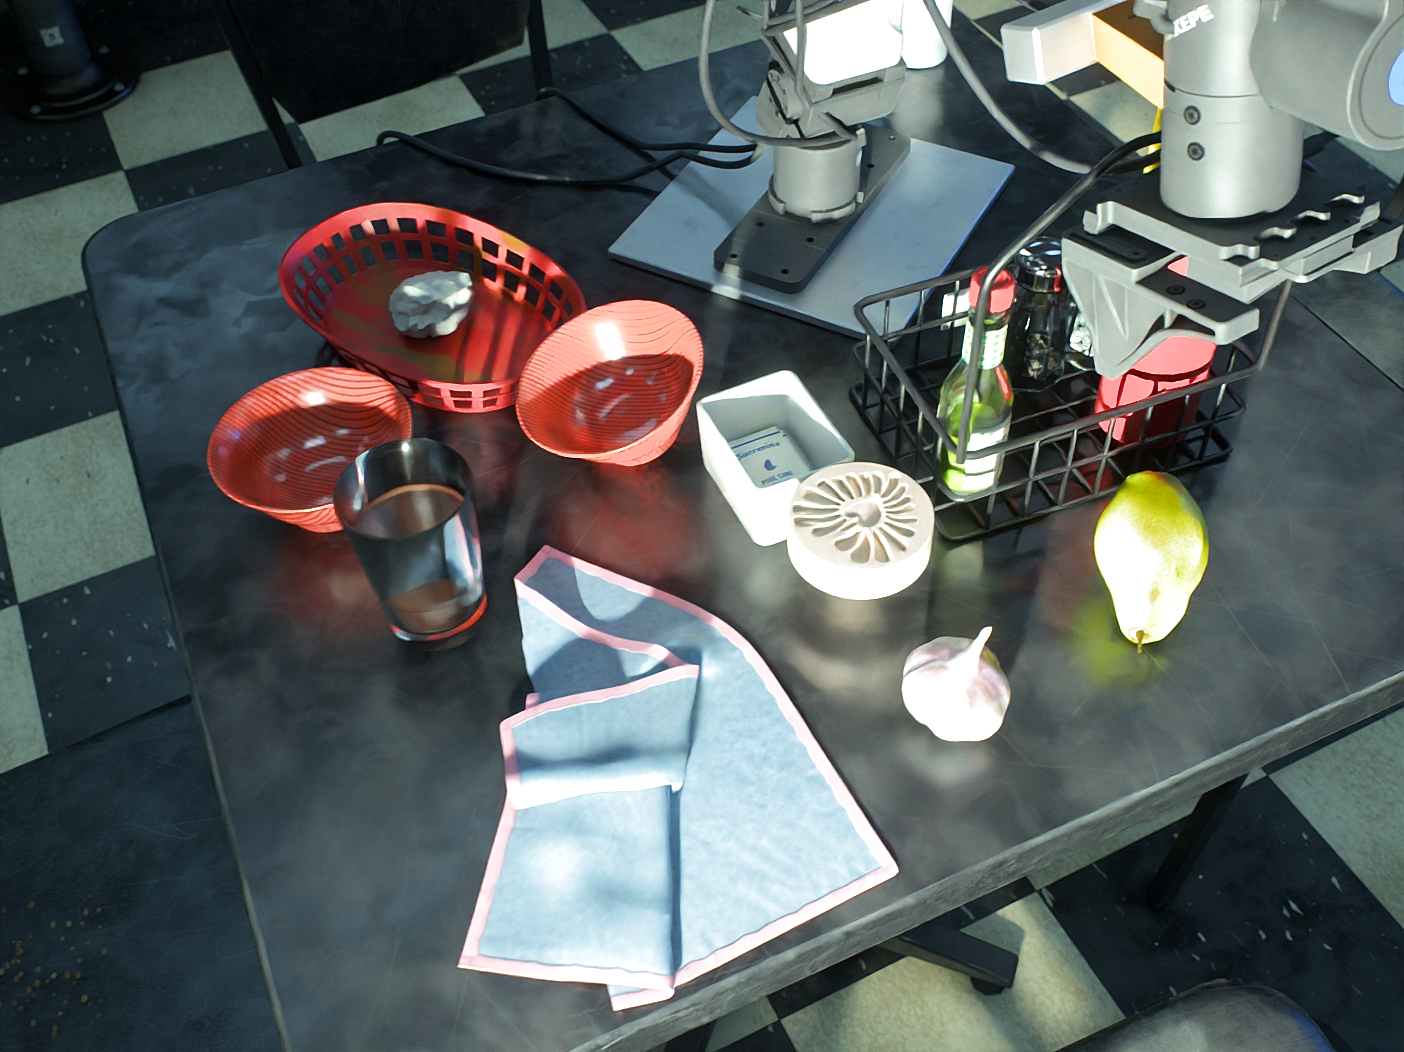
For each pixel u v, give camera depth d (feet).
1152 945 4.751
